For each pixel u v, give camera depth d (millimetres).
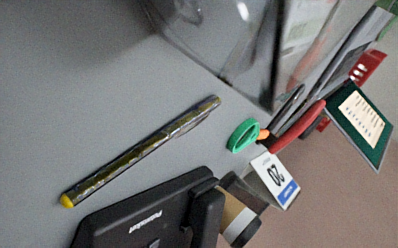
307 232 702
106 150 168
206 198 303
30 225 159
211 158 358
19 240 161
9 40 88
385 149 658
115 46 121
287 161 941
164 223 278
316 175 935
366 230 793
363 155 577
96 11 104
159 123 196
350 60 659
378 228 821
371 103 795
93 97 131
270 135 497
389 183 1077
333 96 667
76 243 205
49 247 193
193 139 266
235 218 387
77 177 164
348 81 794
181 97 195
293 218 726
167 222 283
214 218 309
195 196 293
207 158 344
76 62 112
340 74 702
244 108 324
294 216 733
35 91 106
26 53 94
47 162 136
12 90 99
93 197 194
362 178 1032
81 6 98
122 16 114
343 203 860
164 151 234
